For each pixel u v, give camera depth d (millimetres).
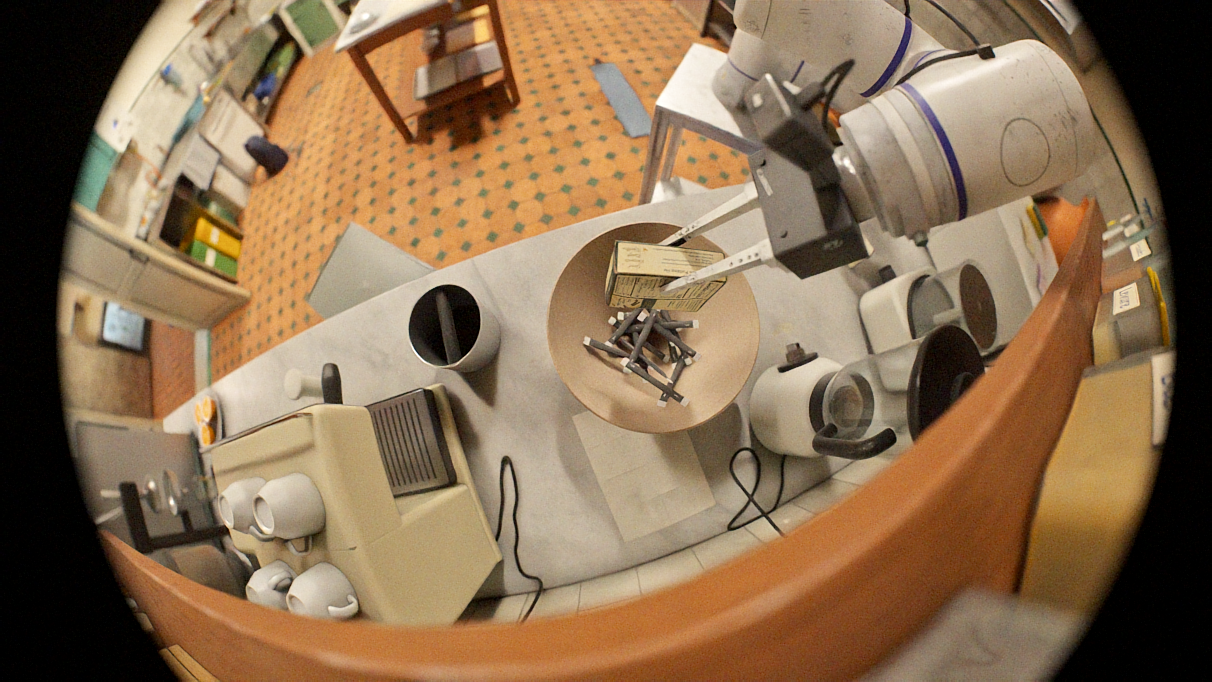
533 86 1815
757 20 189
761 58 570
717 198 649
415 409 479
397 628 56
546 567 496
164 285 753
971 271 378
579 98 1794
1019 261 374
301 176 1661
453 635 55
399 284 1080
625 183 1664
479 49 1657
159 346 1284
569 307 485
